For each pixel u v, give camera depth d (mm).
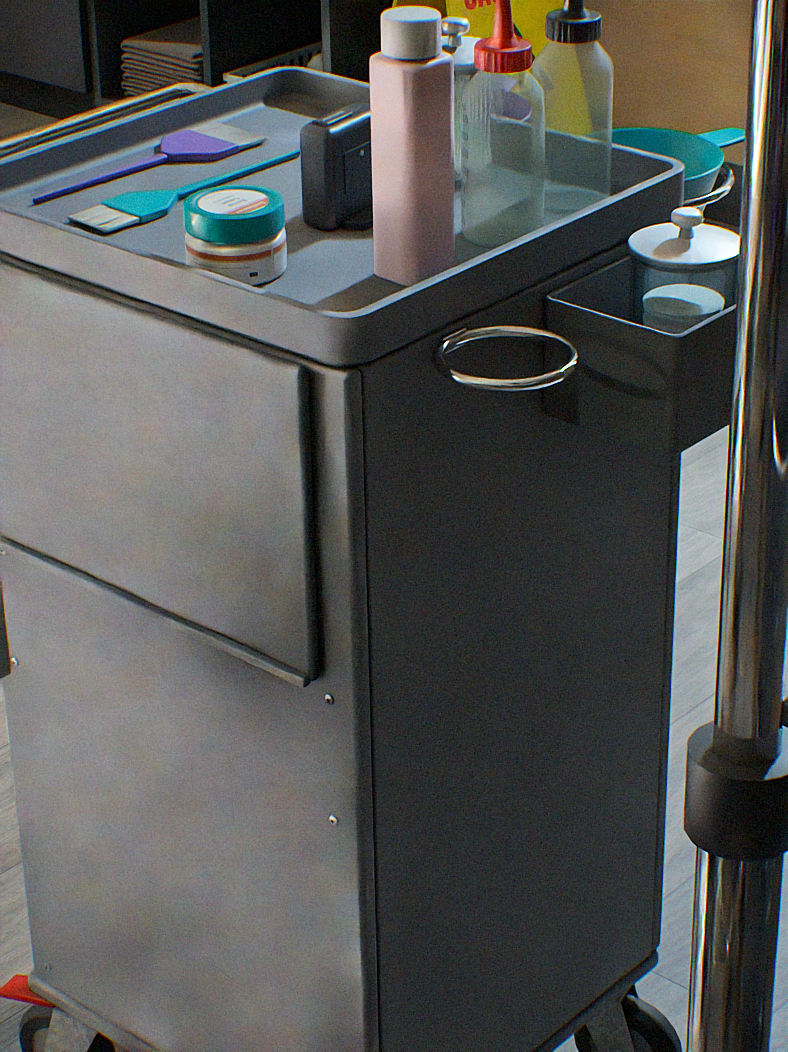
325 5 3929
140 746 1801
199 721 1738
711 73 3956
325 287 1598
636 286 1710
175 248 1668
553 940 1911
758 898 1125
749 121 964
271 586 1605
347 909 1701
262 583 1611
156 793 1810
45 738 1886
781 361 1001
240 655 1643
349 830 1666
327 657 1612
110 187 1783
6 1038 2192
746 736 1088
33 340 1684
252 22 4218
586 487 1748
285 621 1609
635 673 1884
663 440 1602
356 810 1653
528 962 1891
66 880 1943
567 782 1854
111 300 1616
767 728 1087
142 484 1660
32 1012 2089
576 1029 1986
